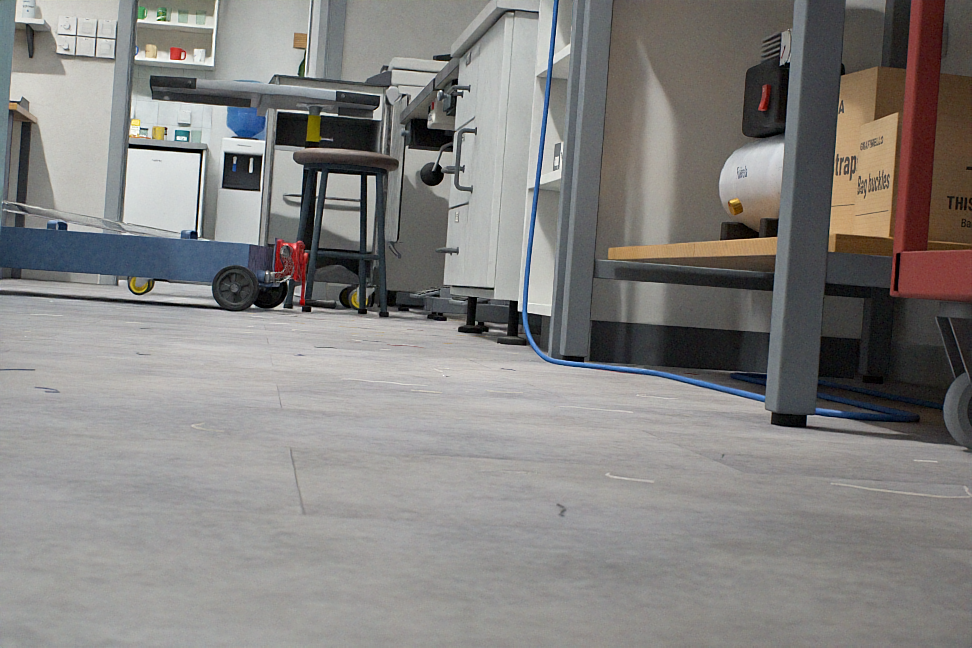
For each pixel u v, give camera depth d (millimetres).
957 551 808
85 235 4485
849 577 705
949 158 1686
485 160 3481
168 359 1968
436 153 7194
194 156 10745
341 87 6495
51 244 4486
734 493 992
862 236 1635
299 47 11387
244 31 11353
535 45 3339
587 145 2670
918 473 1203
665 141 2825
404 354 2572
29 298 4265
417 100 5753
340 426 1250
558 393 1858
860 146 1825
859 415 1768
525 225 3274
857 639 571
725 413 1721
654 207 2826
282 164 6461
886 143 1719
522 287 3277
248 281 4440
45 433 1046
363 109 5973
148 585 577
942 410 2076
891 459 1307
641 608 601
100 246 4485
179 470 908
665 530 811
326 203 6500
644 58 2816
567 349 2676
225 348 2344
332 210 6506
